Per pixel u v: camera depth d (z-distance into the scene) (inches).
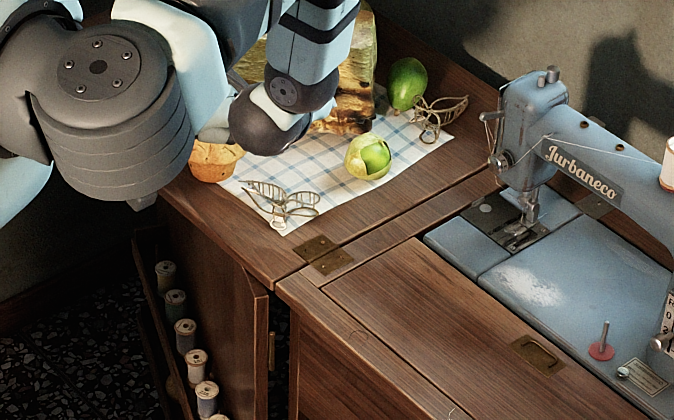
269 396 106.04
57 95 43.93
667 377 66.43
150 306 89.38
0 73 44.81
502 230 73.38
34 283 109.25
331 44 55.71
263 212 74.14
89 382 106.46
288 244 72.60
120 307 111.89
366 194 75.43
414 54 84.15
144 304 95.85
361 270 71.42
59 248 109.07
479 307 69.89
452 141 78.68
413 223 73.94
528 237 73.07
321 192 75.40
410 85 79.22
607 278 71.17
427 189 75.84
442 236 72.95
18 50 44.81
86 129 43.67
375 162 74.92
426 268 71.66
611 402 65.91
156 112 43.83
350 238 73.11
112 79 43.93
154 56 44.43
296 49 56.04
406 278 71.13
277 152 60.06
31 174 48.93
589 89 80.05
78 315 111.16
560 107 67.70
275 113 58.71
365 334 68.41
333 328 68.62
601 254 72.35
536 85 67.80
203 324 86.06
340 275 71.21
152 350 95.19
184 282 89.92
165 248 93.20
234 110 59.64
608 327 68.85
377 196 75.34
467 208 75.25
